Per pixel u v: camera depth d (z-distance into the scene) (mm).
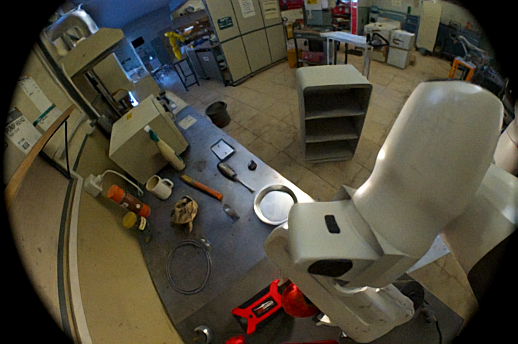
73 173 386
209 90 3408
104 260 327
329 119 1574
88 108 705
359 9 3769
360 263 93
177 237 550
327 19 2351
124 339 179
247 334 321
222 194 629
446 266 734
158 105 713
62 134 410
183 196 606
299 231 117
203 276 449
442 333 155
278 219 513
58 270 159
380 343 222
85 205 390
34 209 171
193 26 6851
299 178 1608
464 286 548
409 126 83
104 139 831
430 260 418
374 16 4022
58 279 145
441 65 2702
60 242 211
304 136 1377
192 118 1040
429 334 176
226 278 437
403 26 3488
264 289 373
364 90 1060
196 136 900
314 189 1502
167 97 1453
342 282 105
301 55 3035
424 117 72
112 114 1182
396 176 88
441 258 792
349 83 943
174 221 533
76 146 491
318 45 2785
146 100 840
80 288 186
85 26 509
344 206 142
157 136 627
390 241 86
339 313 135
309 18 2391
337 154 1609
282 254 195
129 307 278
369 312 110
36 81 268
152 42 5778
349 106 1233
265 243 214
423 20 2509
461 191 56
